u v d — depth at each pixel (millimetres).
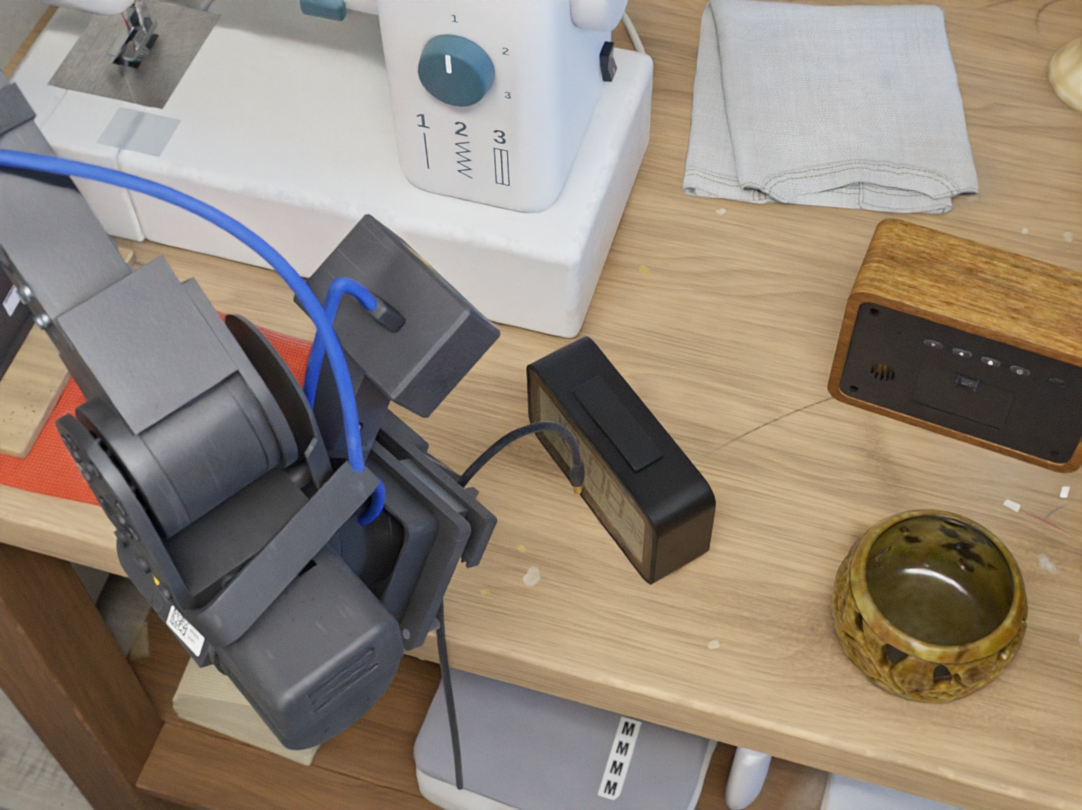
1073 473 877
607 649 819
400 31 786
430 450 893
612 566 848
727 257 973
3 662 1180
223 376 527
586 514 867
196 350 525
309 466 560
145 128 928
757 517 864
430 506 654
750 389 914
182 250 983
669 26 1096
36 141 516
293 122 929
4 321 905
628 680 809
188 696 1332
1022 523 859
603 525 860
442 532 651
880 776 802
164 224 956
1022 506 866
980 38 1084
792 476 879
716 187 999
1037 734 788
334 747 1400
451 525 647
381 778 1383
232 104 938
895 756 783
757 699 802
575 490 818
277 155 913
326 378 598
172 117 933
